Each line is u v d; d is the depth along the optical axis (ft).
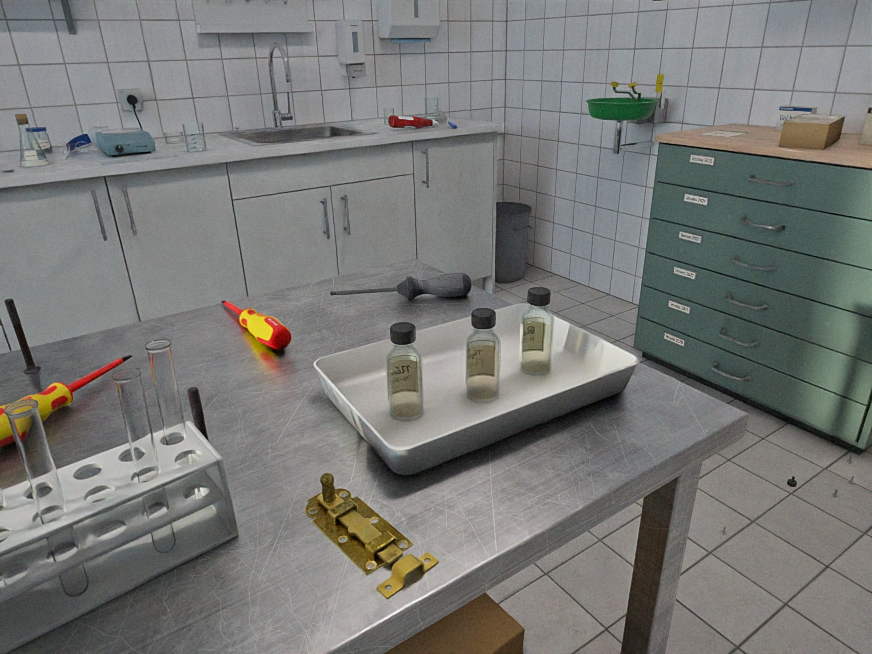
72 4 7.508
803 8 7.115
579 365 2.339
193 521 1.605
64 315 6.830
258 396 2.205
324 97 9.676
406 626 1.374
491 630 2.958
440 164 8.987
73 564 1.311
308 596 1.393
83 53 7.733
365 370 2.282
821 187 5.914
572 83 10.221
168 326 2.789
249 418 2.074
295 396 2.200
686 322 7.588
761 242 6.543
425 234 9.255
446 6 10.339
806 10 7.095
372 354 2.287
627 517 5.685
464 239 9.718
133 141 7.076
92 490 1.378
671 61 8.650
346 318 2.828
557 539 1.614
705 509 5.759
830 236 5.958
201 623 1.333
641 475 1.762
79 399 2.213
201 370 2.395
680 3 8.325
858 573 5.031
